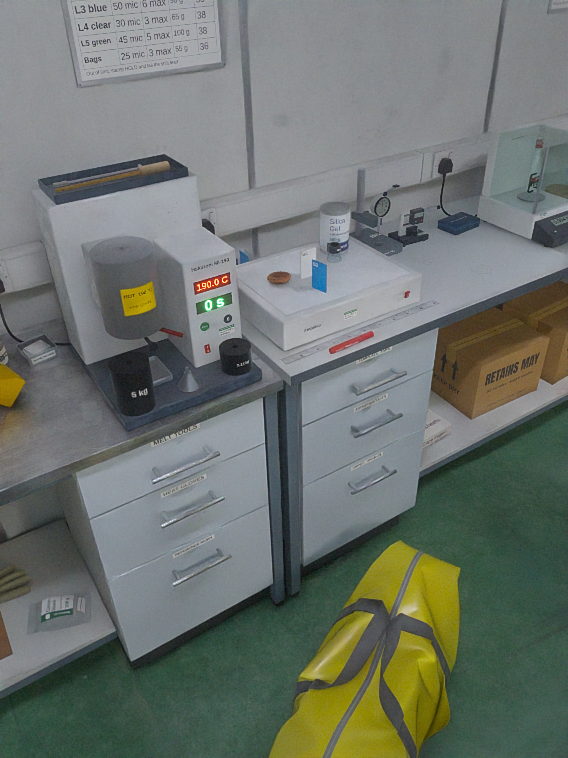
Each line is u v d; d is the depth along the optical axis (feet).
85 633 5.776
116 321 4.368
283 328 5.138
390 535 7.450
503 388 8.060
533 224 6.805
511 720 5.717
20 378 4.742
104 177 4.716
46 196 4.458
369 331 5.409
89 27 4.846
